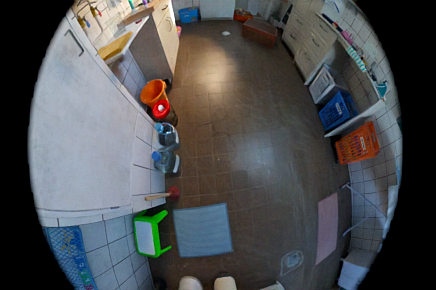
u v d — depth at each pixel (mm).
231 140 1048
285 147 1028
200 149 1026
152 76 1088
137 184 554
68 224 109
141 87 1014
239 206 891
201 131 1072
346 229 703
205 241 806
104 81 316
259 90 1215
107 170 343
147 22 568
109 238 420
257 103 1162
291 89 1243
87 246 238
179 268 726
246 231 830
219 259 762
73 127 184
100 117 315
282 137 1058
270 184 936
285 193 909
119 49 342
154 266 713
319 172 948
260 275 696
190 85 1231
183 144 1038
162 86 1018
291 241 775
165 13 758
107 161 349
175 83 1246
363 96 575
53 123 100
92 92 259
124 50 358
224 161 989
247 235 820
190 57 1384
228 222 852
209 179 954
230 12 1617
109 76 341
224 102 1161
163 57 916
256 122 1099
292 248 752
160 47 812
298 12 905
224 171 972
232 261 754
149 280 614
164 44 845
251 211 877
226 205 891
